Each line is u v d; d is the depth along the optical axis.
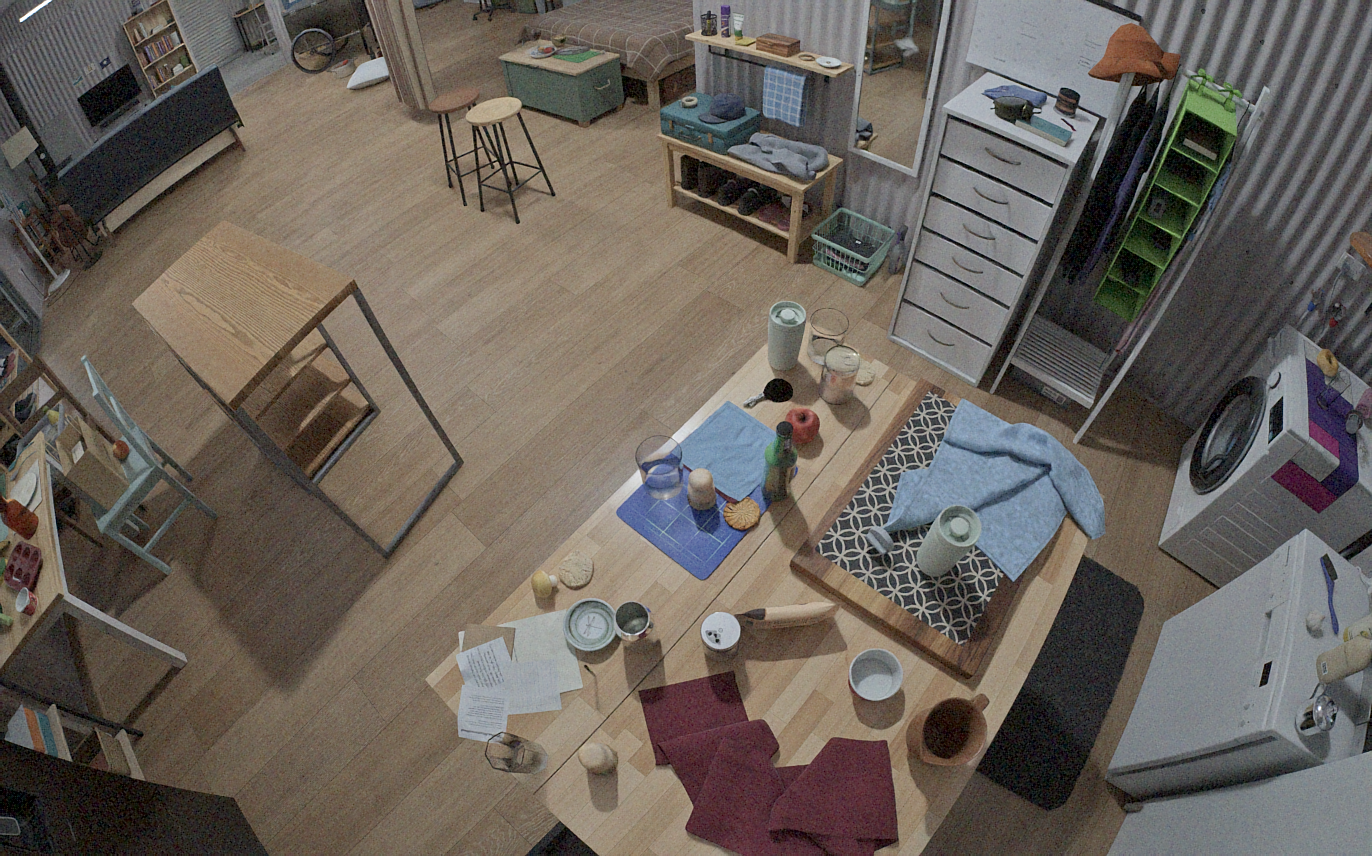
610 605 1.013
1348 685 0.769
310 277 1.506
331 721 1.636
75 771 0.772
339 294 1.457
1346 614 0.875
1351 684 0.768
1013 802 1.436
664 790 0.819
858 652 0.945
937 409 1.206
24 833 0.496
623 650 0.964
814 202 3.038
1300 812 0.633
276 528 2.090
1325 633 0.863
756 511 1.105
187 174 4.444
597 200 3.319
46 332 3.130
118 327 3.017
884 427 1.221
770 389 1.273
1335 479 1.157
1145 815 1.192
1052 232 2.077
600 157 3.631
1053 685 1.646
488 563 2.014
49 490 1.433
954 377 2.450
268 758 1.525
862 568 1.007
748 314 2.705
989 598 0.954
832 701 0.897
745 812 0.783
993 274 2.014
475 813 1.489
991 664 0.910
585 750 0.789
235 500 2.169
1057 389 2.172
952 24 1.893
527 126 3.998
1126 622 1.731
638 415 2.385
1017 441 1.139
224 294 1.505
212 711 1.600
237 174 4.183
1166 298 1.646
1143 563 1.873
